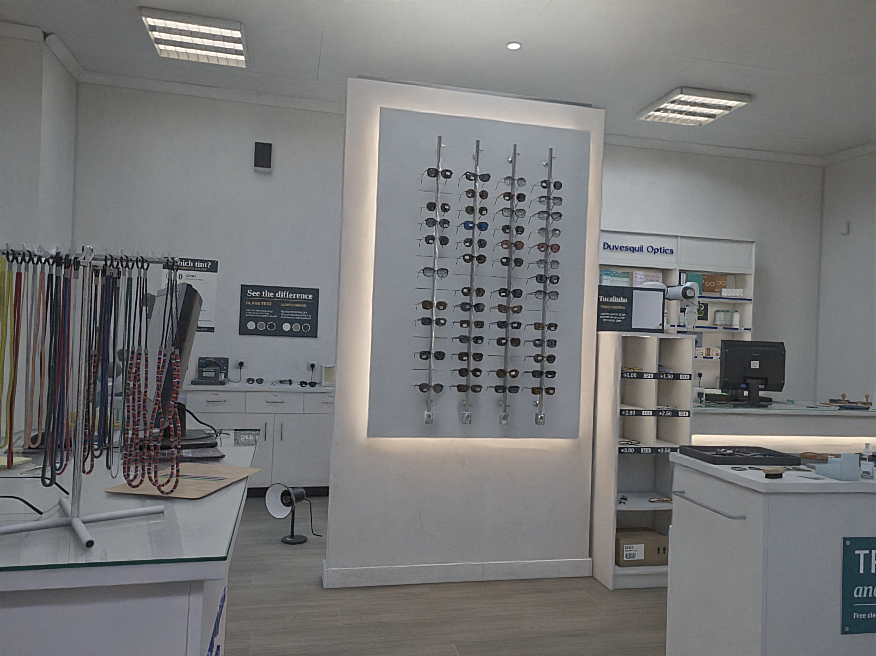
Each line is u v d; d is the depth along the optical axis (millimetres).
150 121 5248
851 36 4077
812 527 2040
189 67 4925
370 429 3290
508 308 3278
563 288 3522
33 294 997
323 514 4641
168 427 1658
